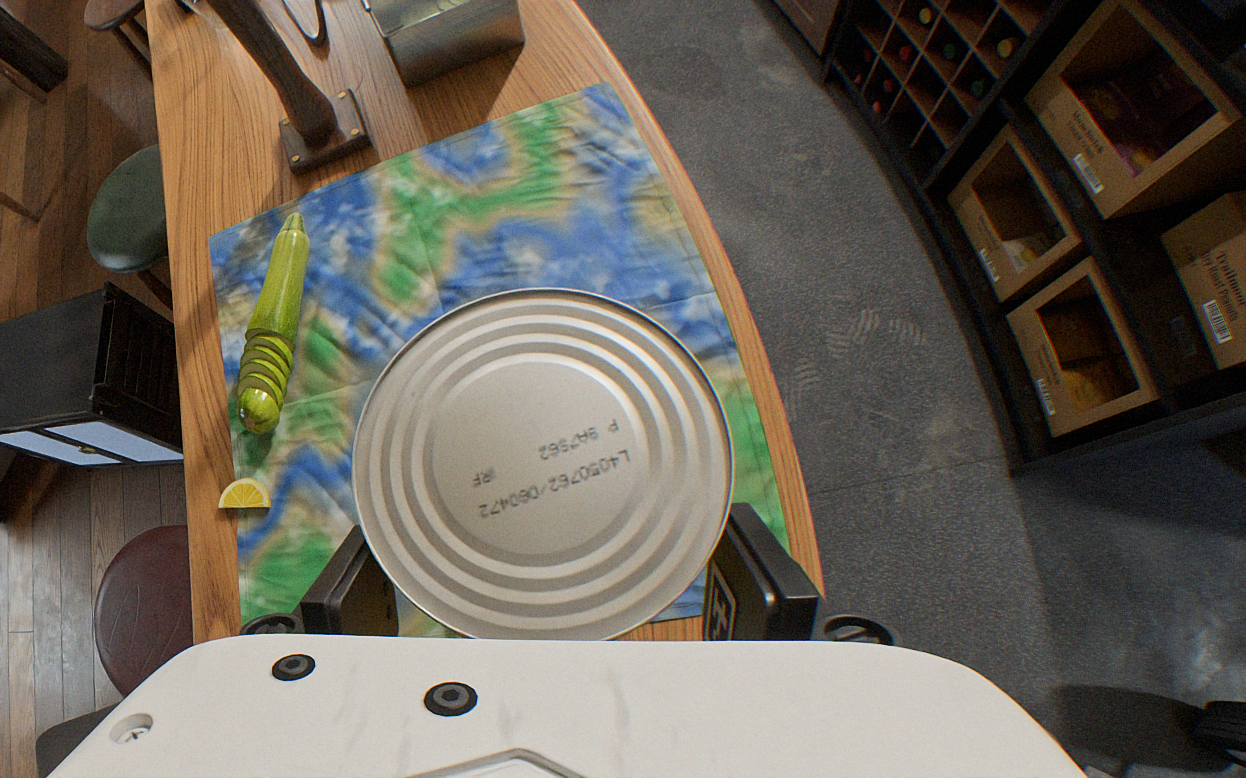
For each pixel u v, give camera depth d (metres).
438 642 0.058
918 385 0.605
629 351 0.086
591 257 0.352
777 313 0.835
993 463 0.483
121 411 1.432
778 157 0.806
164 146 0.683
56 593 2.216
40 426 1.544
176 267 0.636
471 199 0.421
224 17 0.384
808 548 0.236
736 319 0.278
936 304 0.567
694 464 0.075
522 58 0.390
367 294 0.479
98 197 1.245
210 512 0.559
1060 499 0.375
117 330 1.354
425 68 0.437
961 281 0.512
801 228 0.783
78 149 2.631
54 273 2.560
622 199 0.335
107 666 1.017
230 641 0.075
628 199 0.331
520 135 0.392
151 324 1.456
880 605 0.642
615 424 0.085
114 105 2.509
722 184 0.912
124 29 2.593
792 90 0.756
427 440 0.110
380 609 0.121
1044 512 0.399
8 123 3.195
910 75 0.453
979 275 0.457
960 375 0.535
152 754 0.058
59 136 2.773
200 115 0.650
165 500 1.941
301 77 0.445
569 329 0.095
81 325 1.458
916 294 0.599
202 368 0.591
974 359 0.511
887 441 0.656
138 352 1.477
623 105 0.331
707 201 0.941
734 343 0.278
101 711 0.106
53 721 2.125
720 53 0.875
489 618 0.093
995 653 0.449
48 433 1.619
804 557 0.237
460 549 0.100
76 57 2.844
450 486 0.104
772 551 0.060
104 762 0.060
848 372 0.720
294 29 0.569
